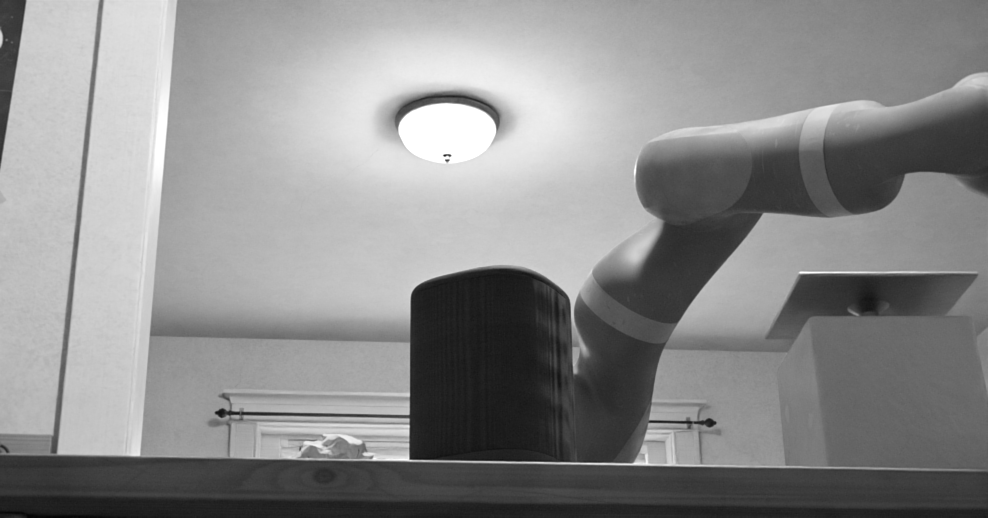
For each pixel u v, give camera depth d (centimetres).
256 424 617.3
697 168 186.2
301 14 408.9
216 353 629.6
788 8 410.5
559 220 532.3
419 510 96.7
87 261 272.3
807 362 108.7
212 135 470.5
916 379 106.4
